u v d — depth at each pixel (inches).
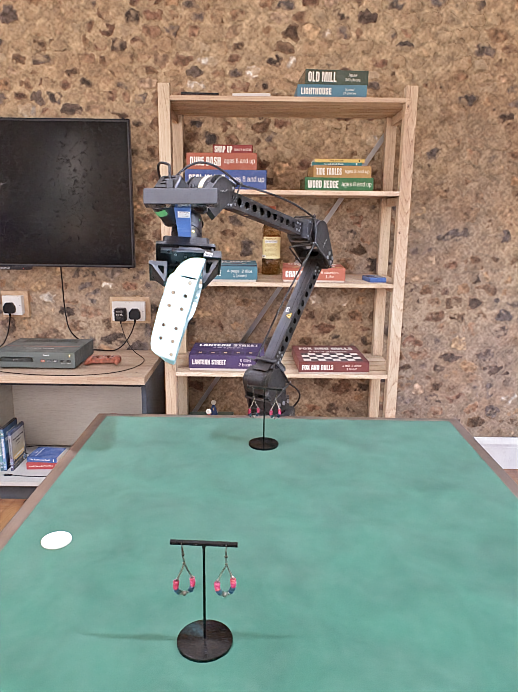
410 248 98.94
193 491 35.89
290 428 46.60
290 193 82.01
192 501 34.65
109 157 90.62
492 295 100.92
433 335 102.74
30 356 88.41
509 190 96.89
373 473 38.71
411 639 23.62
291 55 92.25
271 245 93.72
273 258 94.25
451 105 93.86
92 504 34.14
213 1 90.55
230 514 33.22
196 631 23.69
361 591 26.59
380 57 92.25
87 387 102.98
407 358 103.72
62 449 98.48
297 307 55.93
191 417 48.81
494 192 96.75
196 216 42.11
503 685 21.37
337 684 21.32
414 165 95.91
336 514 33.37
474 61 92.26
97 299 101.66
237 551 29.60
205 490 36.04
